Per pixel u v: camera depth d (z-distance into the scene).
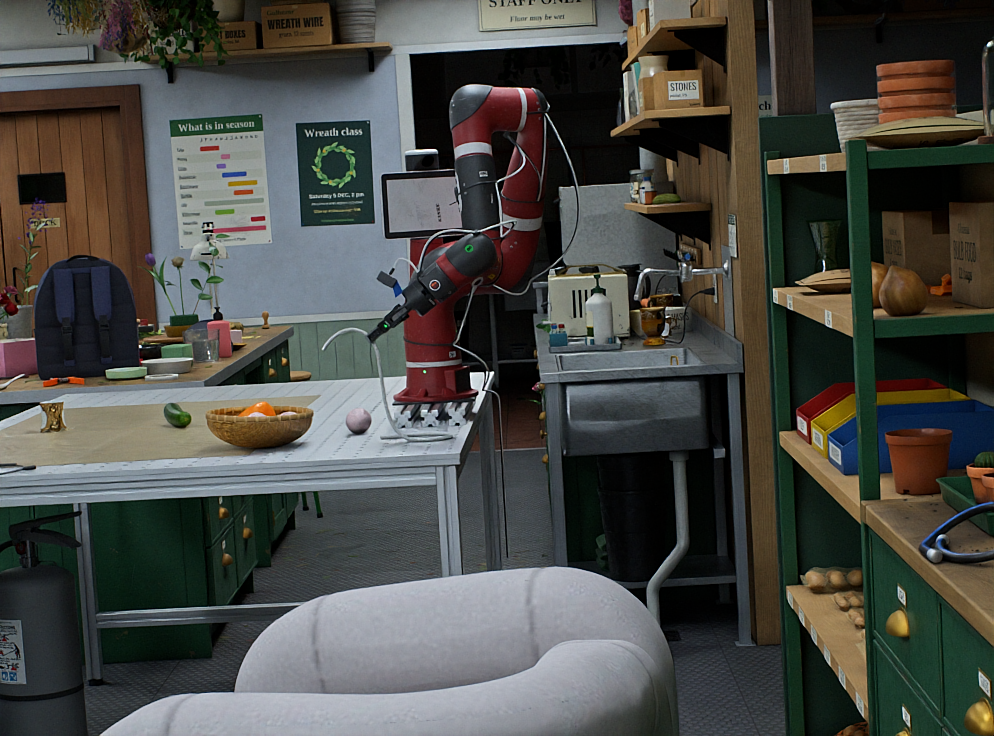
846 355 4.769
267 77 11.190
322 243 11.275
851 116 4.264
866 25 11.132
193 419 5.358
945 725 2.967
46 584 4.808
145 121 11.218
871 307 3.547
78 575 6.631
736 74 6.224
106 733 2.807
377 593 3.387
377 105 11.200
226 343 7.442
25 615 4.798
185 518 6.606
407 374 5.099
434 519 9.208
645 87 6.645
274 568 8.207
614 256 8.659
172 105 11.209
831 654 4.090
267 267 11.290
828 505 4.804
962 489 3.512
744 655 6.272
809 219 4.740
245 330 8.951
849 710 4.851
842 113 4.291
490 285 4.776
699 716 5.593
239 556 7.253
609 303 7.090
